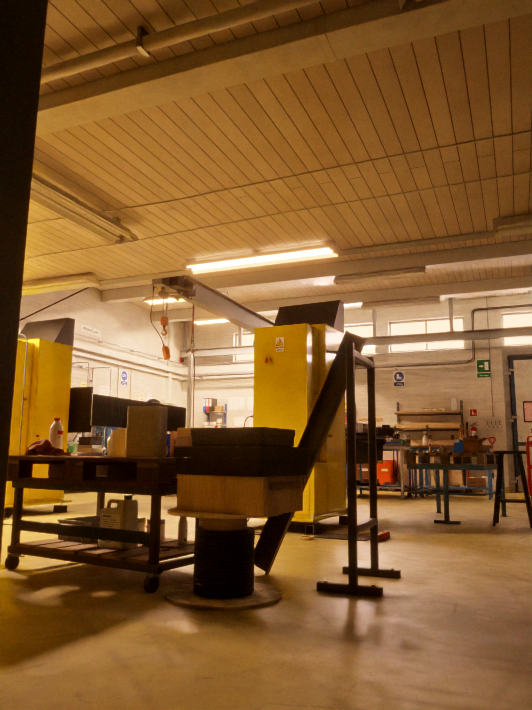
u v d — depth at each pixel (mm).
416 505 8436
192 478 2858
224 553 2744
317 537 4923
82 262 6166
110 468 3520
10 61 723
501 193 4466
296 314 6480
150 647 2057
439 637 2201
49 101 3258
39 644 2070
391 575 3304
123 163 4067
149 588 2867
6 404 688
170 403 14265
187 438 3415
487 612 2563
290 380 5682
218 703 1593
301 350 5678
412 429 12672
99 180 4321
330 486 5737
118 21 2725
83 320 11667
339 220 5016
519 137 3681
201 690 1681
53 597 2762
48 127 3436
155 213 4905
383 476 12130
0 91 705
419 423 12241
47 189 4174
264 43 2770
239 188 4435
